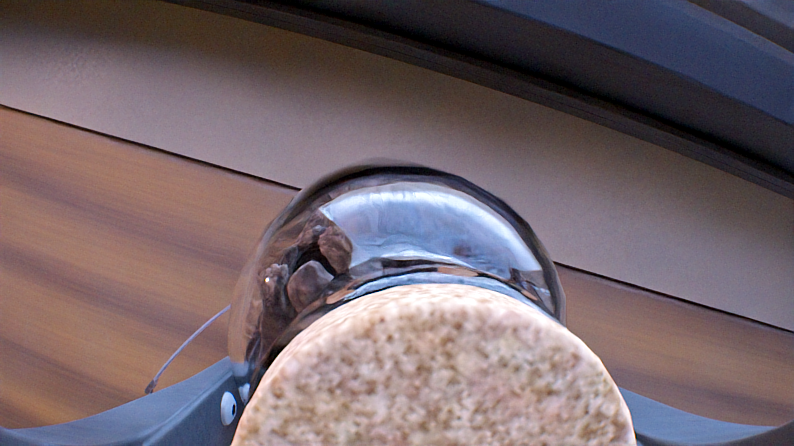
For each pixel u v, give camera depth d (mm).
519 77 249
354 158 264
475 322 59
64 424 73
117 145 257
